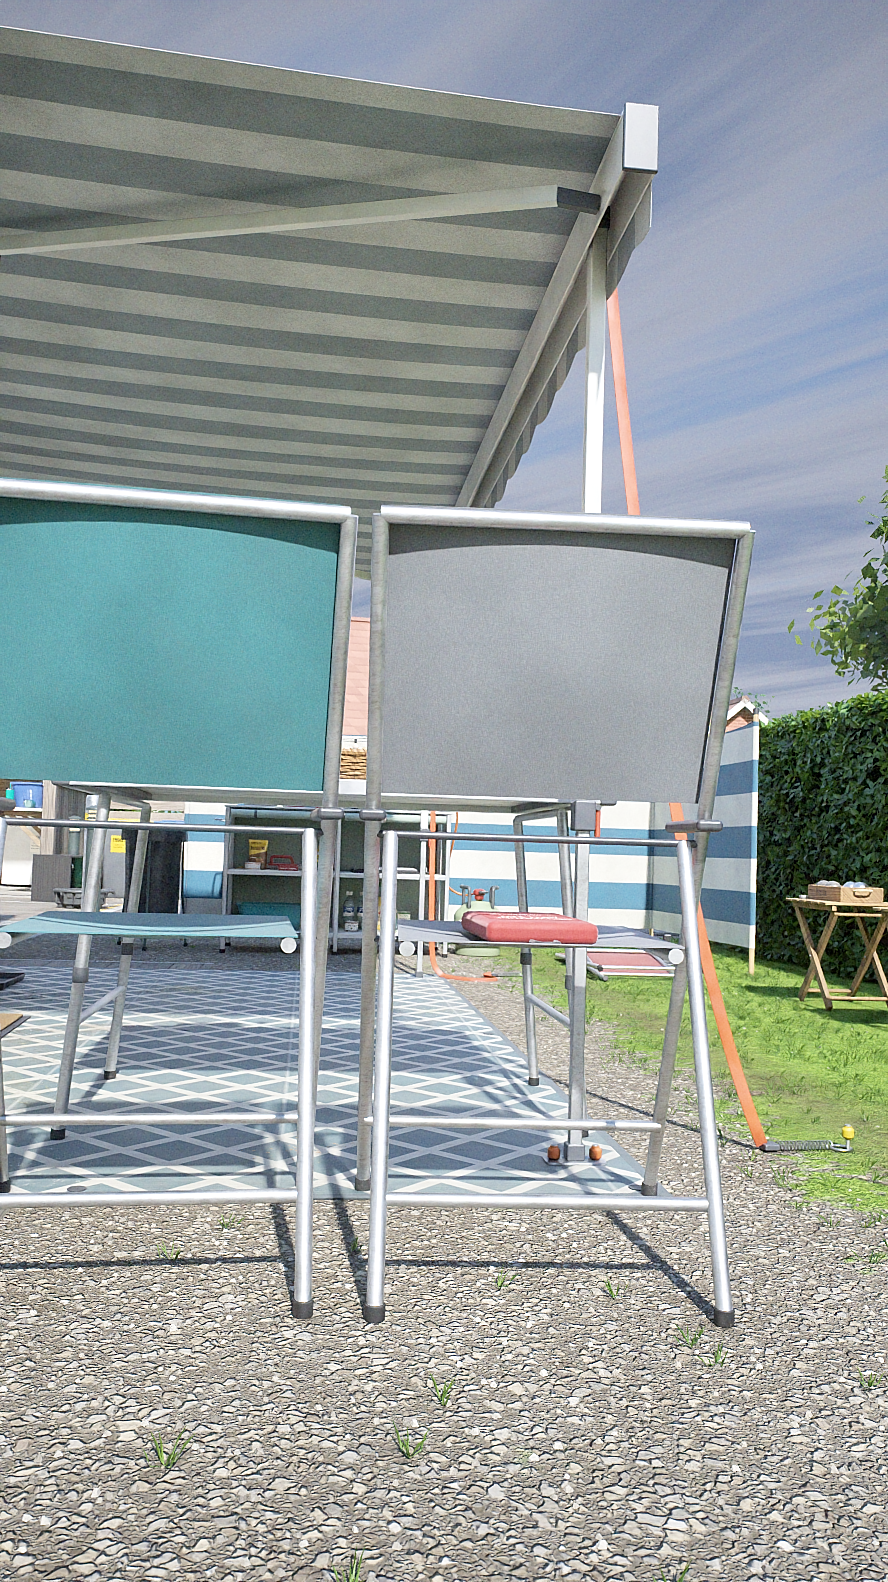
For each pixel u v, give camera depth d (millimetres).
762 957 6972
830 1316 1464
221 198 2294
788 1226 1821
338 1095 2669
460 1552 945
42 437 3741
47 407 3481
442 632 1574
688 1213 1872
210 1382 1231
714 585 1568
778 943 6657
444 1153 2185
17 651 1534
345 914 6551
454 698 1609
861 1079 3018
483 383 3130
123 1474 1046
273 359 3020
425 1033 3622
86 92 2010
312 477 3968
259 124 2063
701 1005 1588
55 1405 1170
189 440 3650
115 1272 1537
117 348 3007
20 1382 1217
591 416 2208
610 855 7196
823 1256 1687
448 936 1820
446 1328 1390
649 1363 1311
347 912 6548
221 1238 1683
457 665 1590
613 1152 2231
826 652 25558
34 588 1503
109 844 11815
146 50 1900
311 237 2421
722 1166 2167
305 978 1582
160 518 1490
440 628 1573
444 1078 2910
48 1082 2712
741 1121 2548
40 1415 1149
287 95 1985
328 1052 3229
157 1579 898
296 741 1640
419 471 3862
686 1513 1012
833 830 6180
